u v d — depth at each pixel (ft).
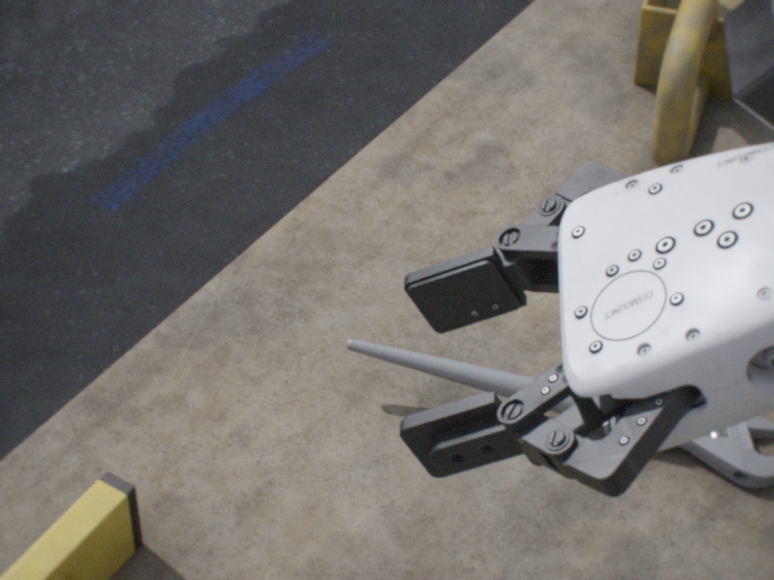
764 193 2.403
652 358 2.344
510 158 4.817
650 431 2.352
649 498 4.079
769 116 2.178
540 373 4.323
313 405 4.261
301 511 4.059
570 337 2.427
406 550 3.988
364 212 4.685
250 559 3.974
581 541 4.003
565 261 2.513
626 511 4.056
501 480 4.114
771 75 2.136
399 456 4.160
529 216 2.657
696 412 2.386
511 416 2.430
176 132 8.976
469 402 2.459
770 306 2.307
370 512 4.057
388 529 4.026
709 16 4.618
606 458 2.346
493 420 2.459
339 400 4.271
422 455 2.519
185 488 4.102
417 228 4.646
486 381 4.176
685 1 4.646
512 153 4.830
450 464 2.493
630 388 2.361
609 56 5.092
